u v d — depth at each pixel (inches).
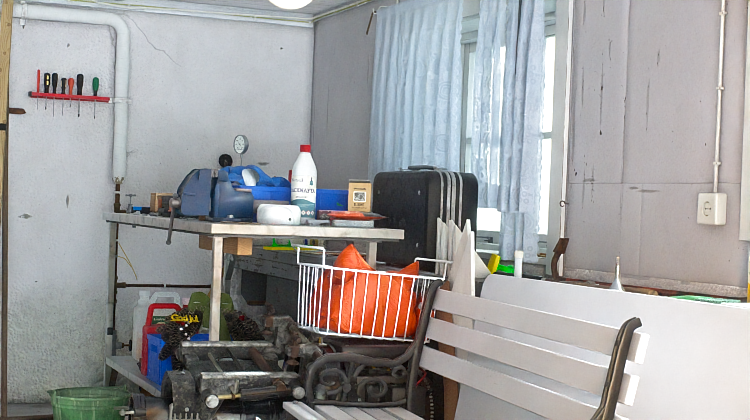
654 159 149.46
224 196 170.62
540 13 185.62
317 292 162.22
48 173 240.61
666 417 112.92
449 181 174.08
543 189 190.90
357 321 155.32
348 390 146.96
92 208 243.69
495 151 205.33
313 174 175.55
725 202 136.87
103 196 244.49
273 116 256.61
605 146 159.22
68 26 241.51
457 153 214.29
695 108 142.61
